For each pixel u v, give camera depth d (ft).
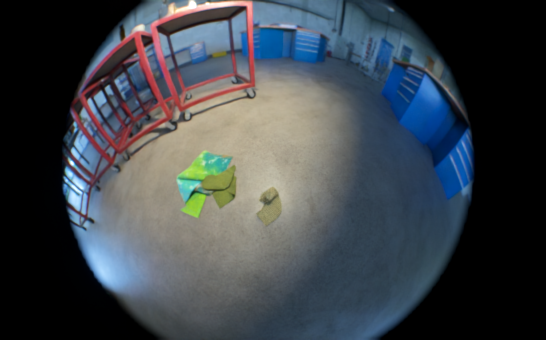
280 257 1.046
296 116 2.374
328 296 0.707
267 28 5.134
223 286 0.817
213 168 1.584
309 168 1.667
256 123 2.217
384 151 1.918
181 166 1.669
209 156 1.715
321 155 1.802
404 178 1.520
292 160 1.742
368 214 1.242
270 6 7.647
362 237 1.079
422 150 2.136
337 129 2.195
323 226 1.220
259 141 1.949
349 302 0.576
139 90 8.864
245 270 0.954
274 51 7.052
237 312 0.618
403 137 2.362
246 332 0.414
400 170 1.635
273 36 5.863
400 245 0.843
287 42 7.046
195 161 1.615
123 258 0.568
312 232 1.190
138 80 7.004
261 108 2.534
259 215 1.299
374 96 4.189
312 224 1.242
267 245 1.123
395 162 1.754
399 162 1.757
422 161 1.816
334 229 1.188
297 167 1.676
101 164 1.656
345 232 1.151
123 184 1.379
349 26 11.922
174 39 6.837
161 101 1.545
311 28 12.724
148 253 0.837
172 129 2.118
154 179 1.512
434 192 1.154
